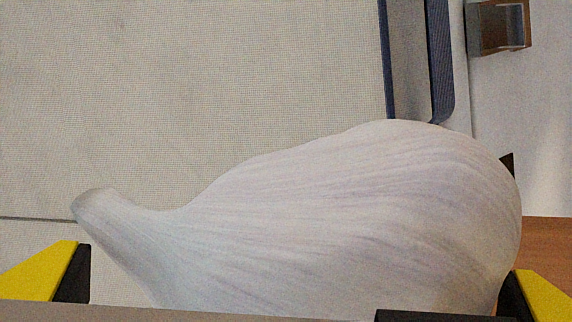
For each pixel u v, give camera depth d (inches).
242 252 6.92
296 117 28.80
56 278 7.21
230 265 6.94
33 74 32.39
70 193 32.44
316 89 28.45
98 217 7.80
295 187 7.23
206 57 29.60
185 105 30.13
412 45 28.56
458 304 6.81
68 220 32.61
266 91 29.03
